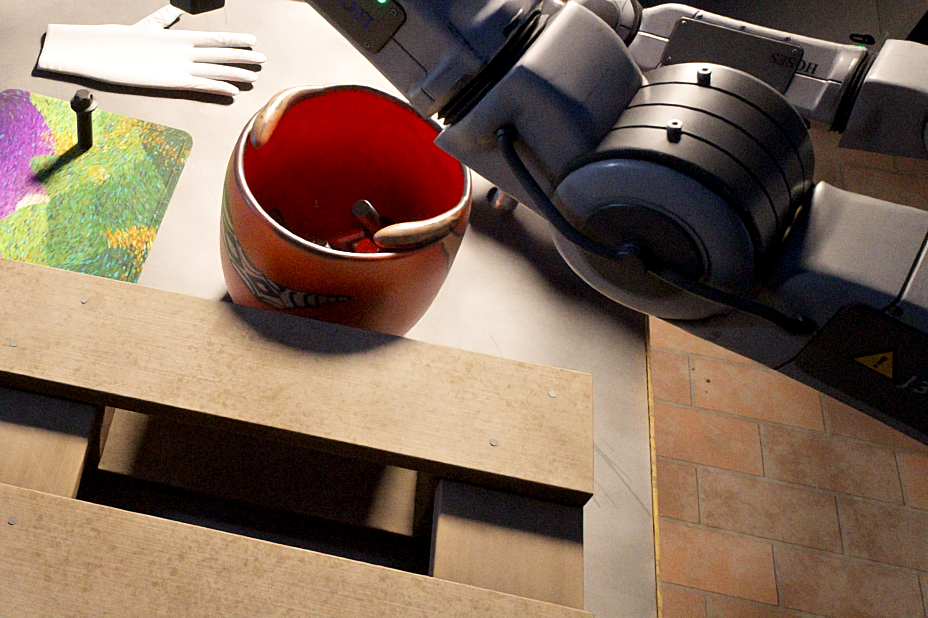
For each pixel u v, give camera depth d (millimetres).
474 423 759
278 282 826
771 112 460
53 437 763
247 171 919
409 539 847
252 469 871
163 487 866
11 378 774
